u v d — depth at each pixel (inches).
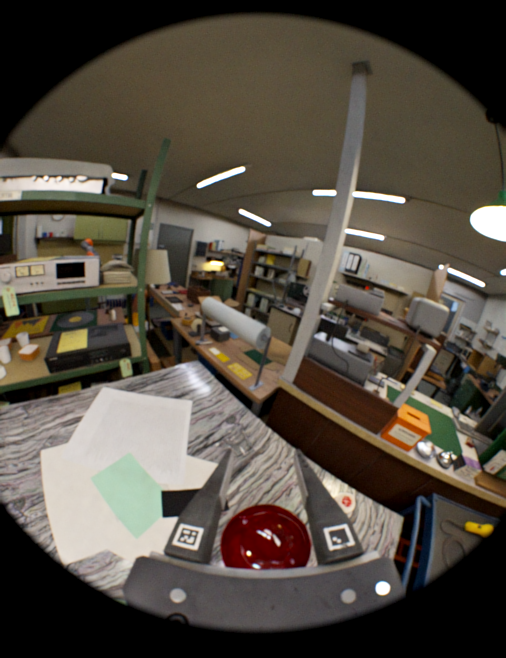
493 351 61.43
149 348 37.83
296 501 12.84
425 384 106.03
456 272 87.09
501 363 43.91
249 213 148.57
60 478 6.49
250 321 32.91
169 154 52.70
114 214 26.64
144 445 15.20
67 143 22.78
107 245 106.28
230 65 11.80
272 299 128.11
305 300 106.97
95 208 20.31
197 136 40.94
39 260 12.23
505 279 43.69
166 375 28.22
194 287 86.58
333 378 24.08
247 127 35.61
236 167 64.48
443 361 109.31
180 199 126.08
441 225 50.16
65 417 12.81
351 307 23.39
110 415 16.81
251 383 36.10
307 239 118.77
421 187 36.00
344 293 24.48
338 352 30.16
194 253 173.94
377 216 77.93
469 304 98.15
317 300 24.34
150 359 34.21
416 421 16.33
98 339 25.13
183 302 77.42
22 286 10.37
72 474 7.73
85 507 5.73
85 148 31.32
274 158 53.29
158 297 74.77
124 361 27.38
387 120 18.05
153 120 28.38
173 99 20.90
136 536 5.80
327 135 32.43
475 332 91.31
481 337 82.18
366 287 92.18
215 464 15.95
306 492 2.85
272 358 47.85
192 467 14.81
